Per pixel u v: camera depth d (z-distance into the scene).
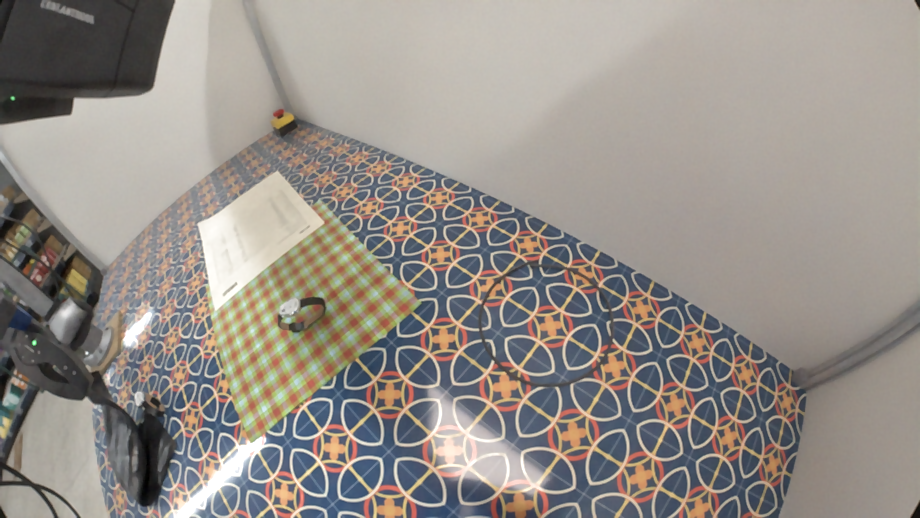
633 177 0.268
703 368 0.247
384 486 0.218
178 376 0.294
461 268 0.379
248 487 0.206
